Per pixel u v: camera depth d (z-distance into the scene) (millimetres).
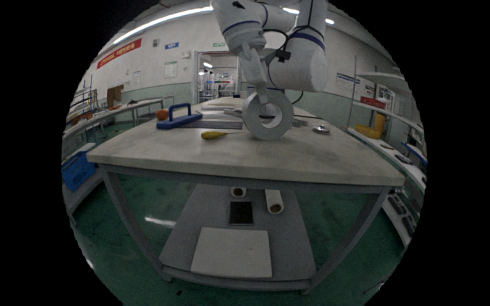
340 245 458
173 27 3150
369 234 1028
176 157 291
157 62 3710
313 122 726
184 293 663
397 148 3667
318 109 4123
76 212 924
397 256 685
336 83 3683
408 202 1317
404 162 976
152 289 629
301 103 4101
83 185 1078
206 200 1146
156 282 683
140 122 4652
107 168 335
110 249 776
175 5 2296
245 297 685
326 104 4024
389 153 1176
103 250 737
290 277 635
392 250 780
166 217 1196
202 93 7344
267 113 609
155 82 4020
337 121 4214
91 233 816
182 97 4242
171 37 3326
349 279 702
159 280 702
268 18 281
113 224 1000
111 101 4054
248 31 260
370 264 754
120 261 725
